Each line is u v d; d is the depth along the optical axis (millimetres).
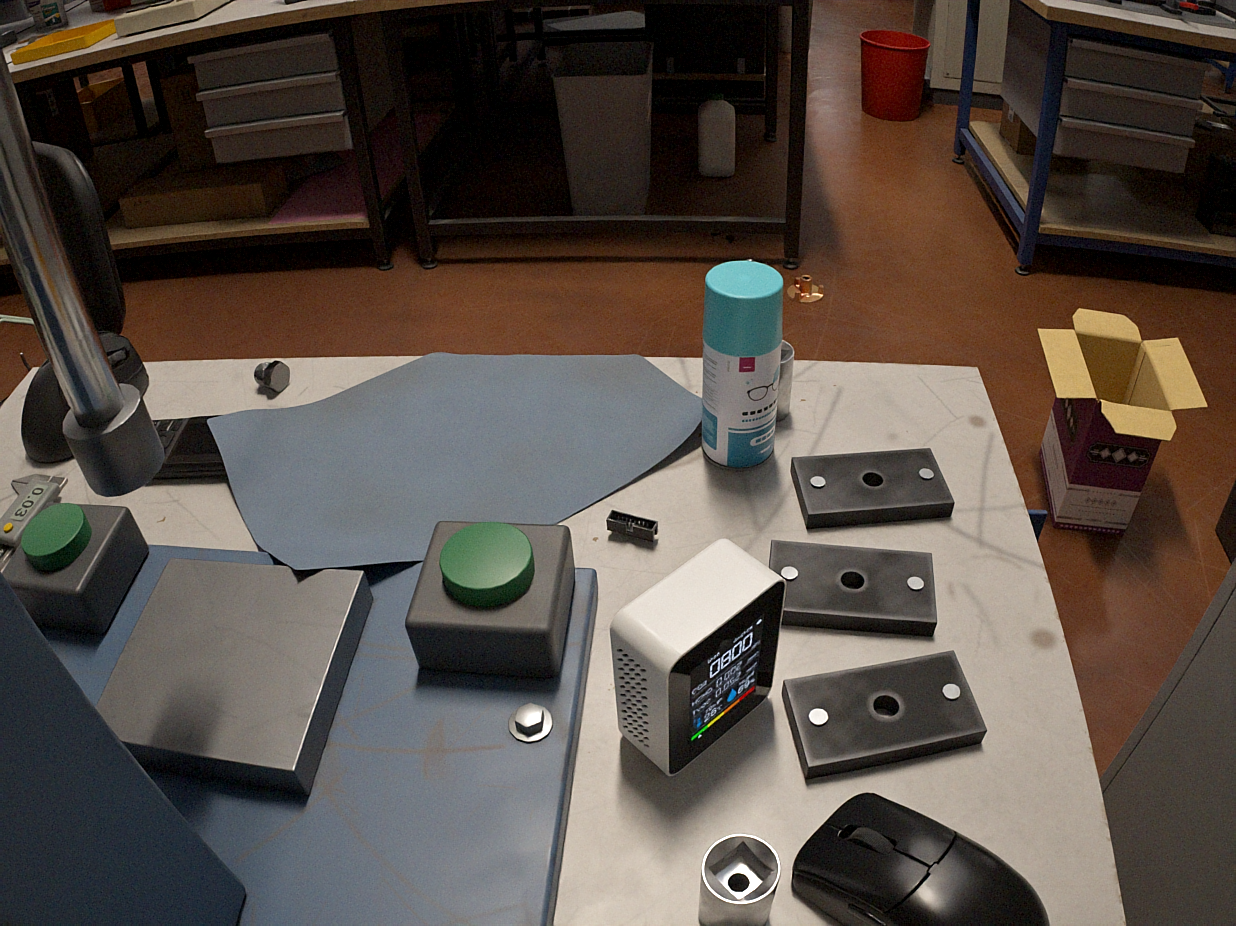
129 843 260
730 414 529
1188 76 1984
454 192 3066
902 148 3253
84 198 1144
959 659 440
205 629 426
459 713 413
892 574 471
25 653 216
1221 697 581
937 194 2927
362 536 528
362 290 2575
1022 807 373
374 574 481
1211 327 2285
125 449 314
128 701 392
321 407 627
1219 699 584
